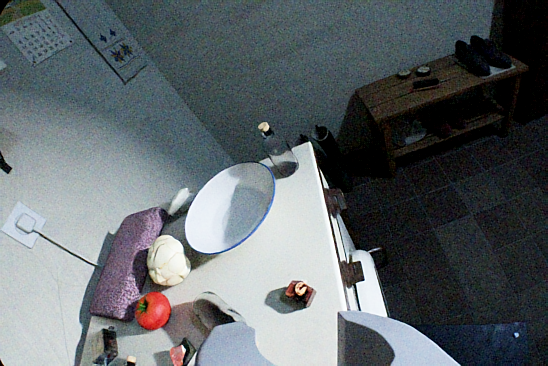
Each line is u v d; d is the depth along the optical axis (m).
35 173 0.439
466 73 0.917
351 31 0.998
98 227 0.577
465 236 0.923
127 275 0.369
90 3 0.679
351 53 1.079
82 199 0.554
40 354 0.313
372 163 1.423
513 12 0.776
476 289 0.777
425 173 1.211
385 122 1.010
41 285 0.379
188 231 0.362
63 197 0.500
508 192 0.923
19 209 0.375
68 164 0.536
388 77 1.144
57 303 0.399
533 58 0.794
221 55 1.053
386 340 0.076
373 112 1.022
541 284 0.644
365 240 1.144
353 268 0.328
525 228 0.797
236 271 0.326
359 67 1.135
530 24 0.713
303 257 0.295
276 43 1.031
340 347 0.119
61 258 0.448
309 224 0.322
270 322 0.258
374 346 0.085
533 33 0.722
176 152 1.030
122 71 0.808
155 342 0.303
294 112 1.320
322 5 0.909
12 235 0.346
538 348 0.527
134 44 0.926
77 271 0.477
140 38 0.936
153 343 0.303
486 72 0.820
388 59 1.102
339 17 0.950
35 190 0.430
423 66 1.039
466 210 0.987
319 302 0.250
